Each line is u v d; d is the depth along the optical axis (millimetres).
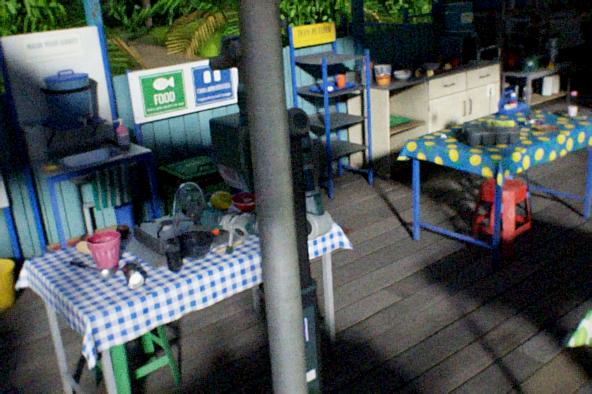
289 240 693
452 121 6045
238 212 3198
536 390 2885
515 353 3157
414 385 2979
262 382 3080
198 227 2411
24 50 3995
